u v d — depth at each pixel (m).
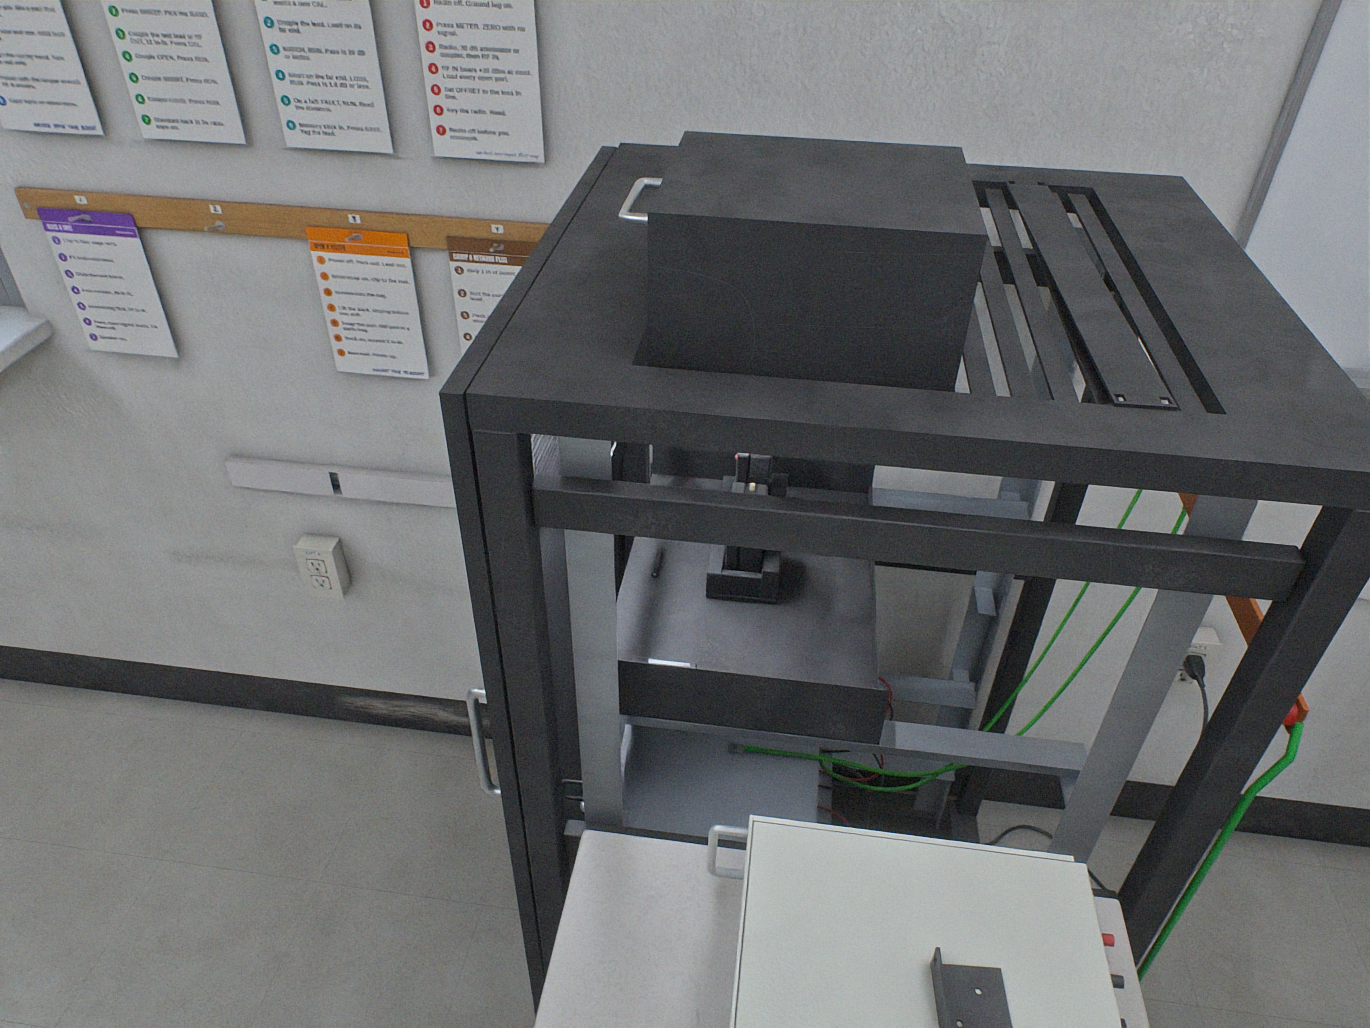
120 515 1.779
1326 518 0.684
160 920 1.688
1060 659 1.675
